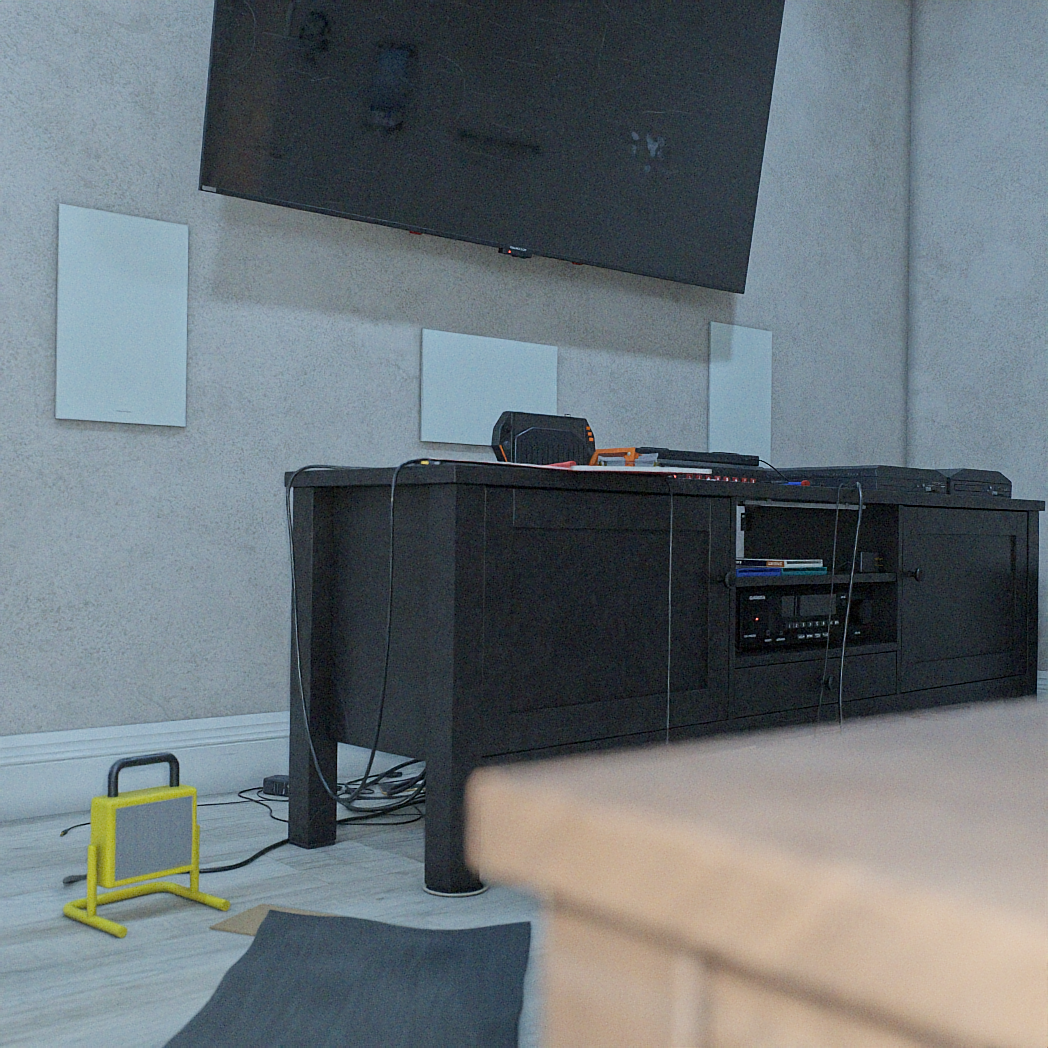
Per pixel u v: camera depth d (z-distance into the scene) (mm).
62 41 2205
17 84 2157
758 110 3100
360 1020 1273
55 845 1976
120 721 2276
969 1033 196
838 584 2652
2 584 2146
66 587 2214
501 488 1795
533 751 1842
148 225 2295
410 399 2664
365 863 1896
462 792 1743
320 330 2528
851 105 3600
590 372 2981
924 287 3736
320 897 1718
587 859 264
